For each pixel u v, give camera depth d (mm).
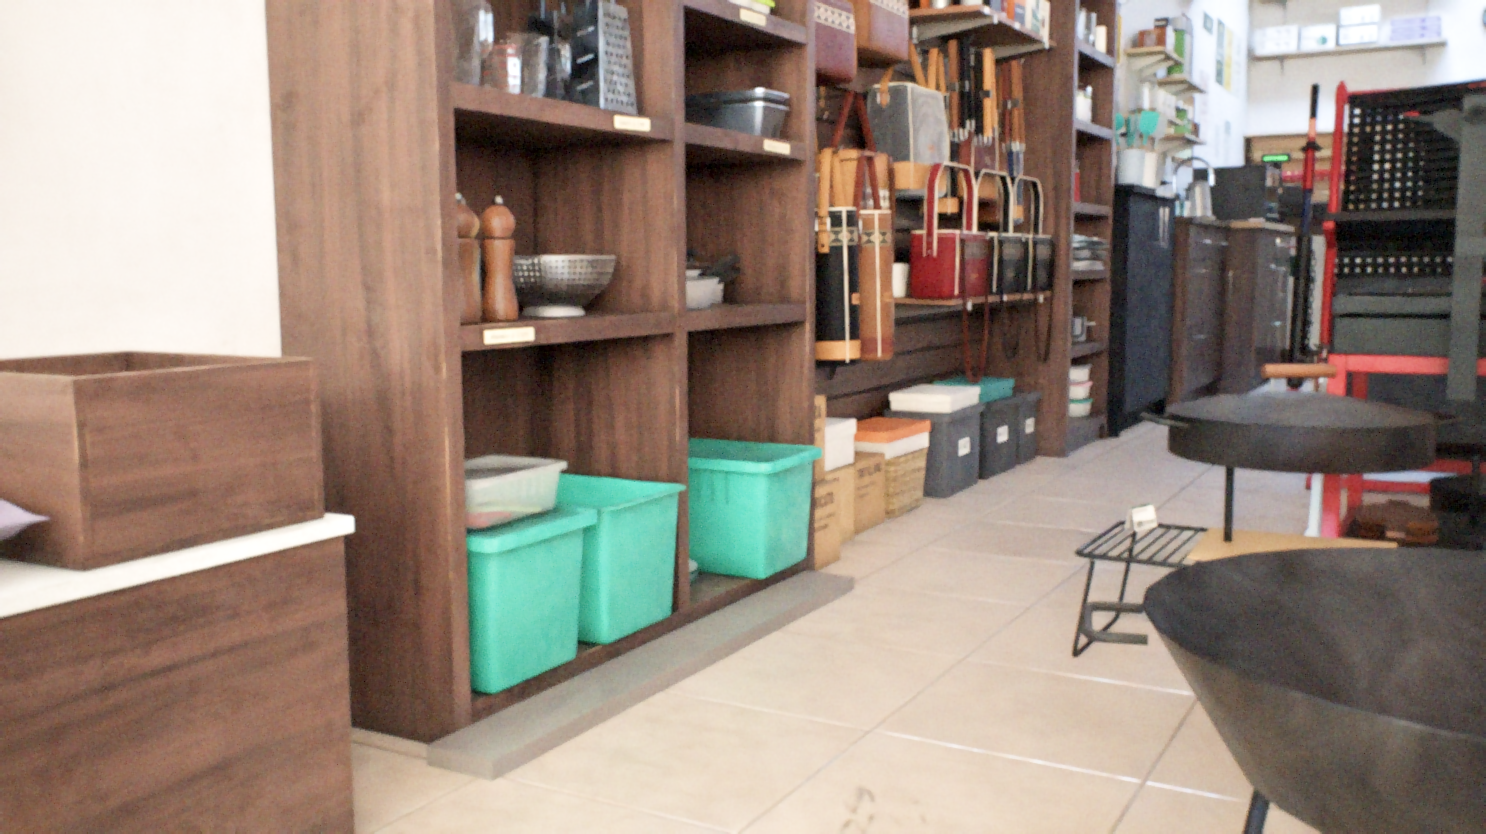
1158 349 5605
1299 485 4020
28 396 1273
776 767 1788
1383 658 1283
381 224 1827
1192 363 6045
